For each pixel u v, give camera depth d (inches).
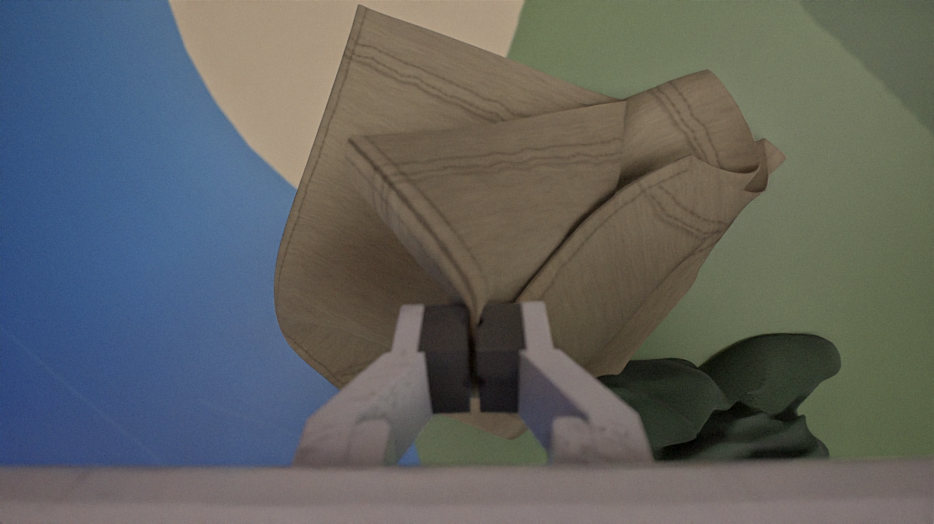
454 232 4.38
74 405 9.74
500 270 4.54
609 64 7.64
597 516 2.17
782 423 6.97
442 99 7.95
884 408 7.75
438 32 7.91
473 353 3.86
